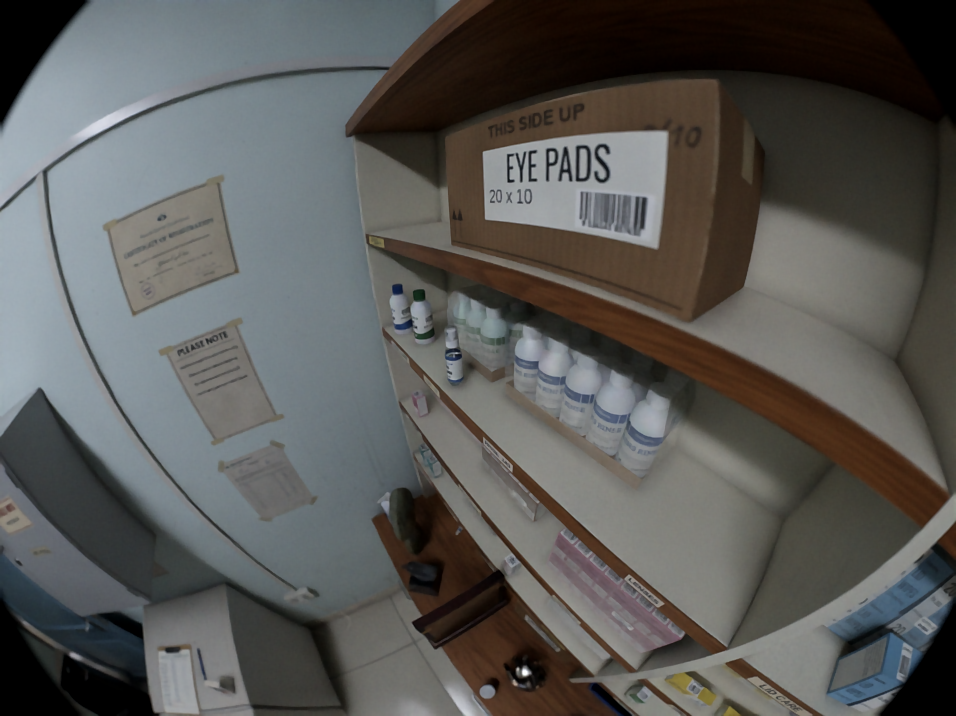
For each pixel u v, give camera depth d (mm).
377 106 349
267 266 548
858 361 102
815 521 145
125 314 362
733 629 146
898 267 77
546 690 512
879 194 72
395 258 678
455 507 808
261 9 231
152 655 316
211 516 653
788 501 219
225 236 462
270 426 697
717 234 127
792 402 94
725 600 174
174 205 360
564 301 209
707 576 203
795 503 210
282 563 897
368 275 702
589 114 146
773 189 166
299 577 980
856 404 72
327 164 525
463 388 506
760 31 62
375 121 429
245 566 792
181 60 200
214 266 472
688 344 139
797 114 108
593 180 168
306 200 537
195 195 382
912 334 71
